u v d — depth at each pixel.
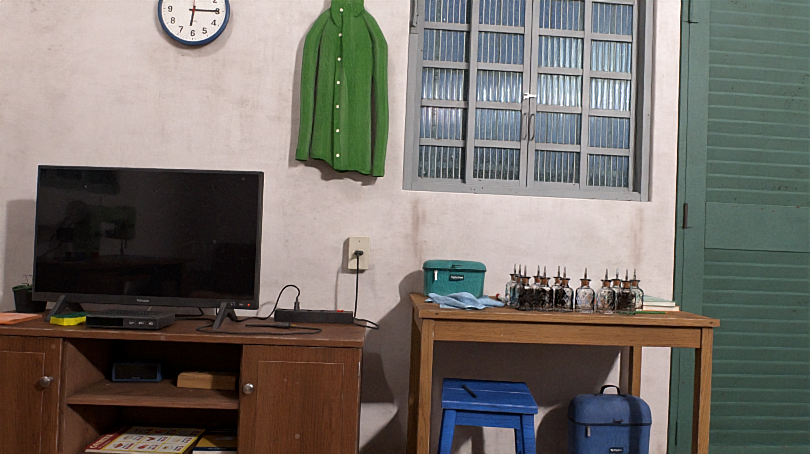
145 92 1.979
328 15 1.954
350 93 1.945
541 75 2.116
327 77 1.953
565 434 2.042
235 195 1.697
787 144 2.127
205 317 1.850
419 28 2.113
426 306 1.603
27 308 1.763
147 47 1.983
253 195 1.696
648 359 2.066
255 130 1.999
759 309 2.102
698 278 2.082
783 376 2.101
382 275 2.015
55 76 1.962
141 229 1.701
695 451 1.575
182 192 1.701
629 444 1.833
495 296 2.000
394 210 2.022
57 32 1.965
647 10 2.114
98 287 1.700
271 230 1.996
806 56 2.147
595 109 2.146
